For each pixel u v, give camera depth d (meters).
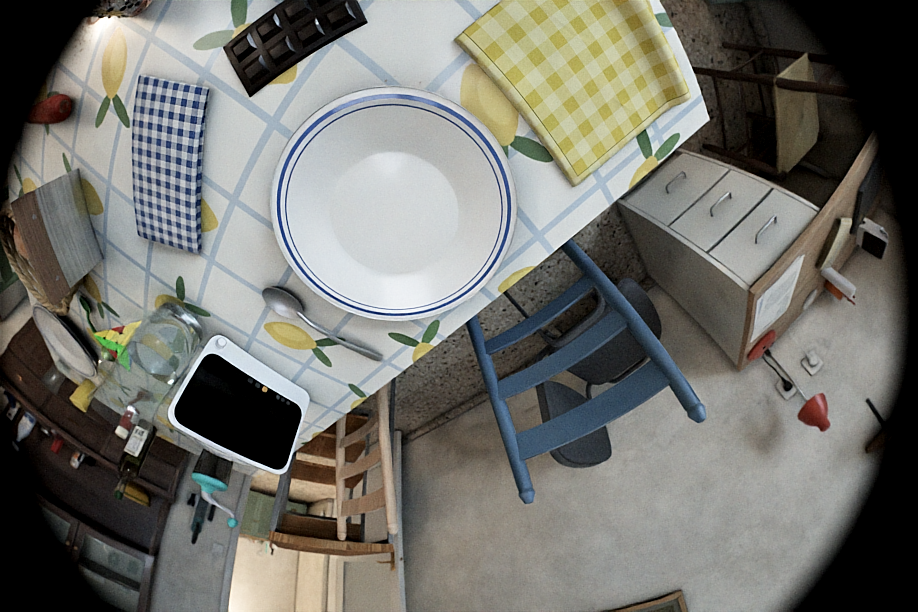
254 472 0.773
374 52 0.179
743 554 0.408
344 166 0.234
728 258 0.574
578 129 0.233
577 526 0.953
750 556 0.383
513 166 0.259
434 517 1.519
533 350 1.634
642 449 0.956
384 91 0.187
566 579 0.819
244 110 0.187
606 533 0.848
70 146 0.122
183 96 0.151
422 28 0.170
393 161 0.239
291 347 0.387
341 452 0.919
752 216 0.541
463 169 0.246
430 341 0.406
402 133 0.219
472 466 1.569
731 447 0.674
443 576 1.199
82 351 0.315
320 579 2.589
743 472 0.587
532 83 0.203
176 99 0.150
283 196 0.231
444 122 0.211
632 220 1.027
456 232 0.293
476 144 0.225
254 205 0.249
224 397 0.317
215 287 0.303
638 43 0.170
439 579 1.199
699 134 0.848
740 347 0.683
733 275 0.545
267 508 3.228
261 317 0.344
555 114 0.223
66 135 0.110
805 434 0.448
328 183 0.241
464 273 0.317
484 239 0.292
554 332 1.552
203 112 0.171
